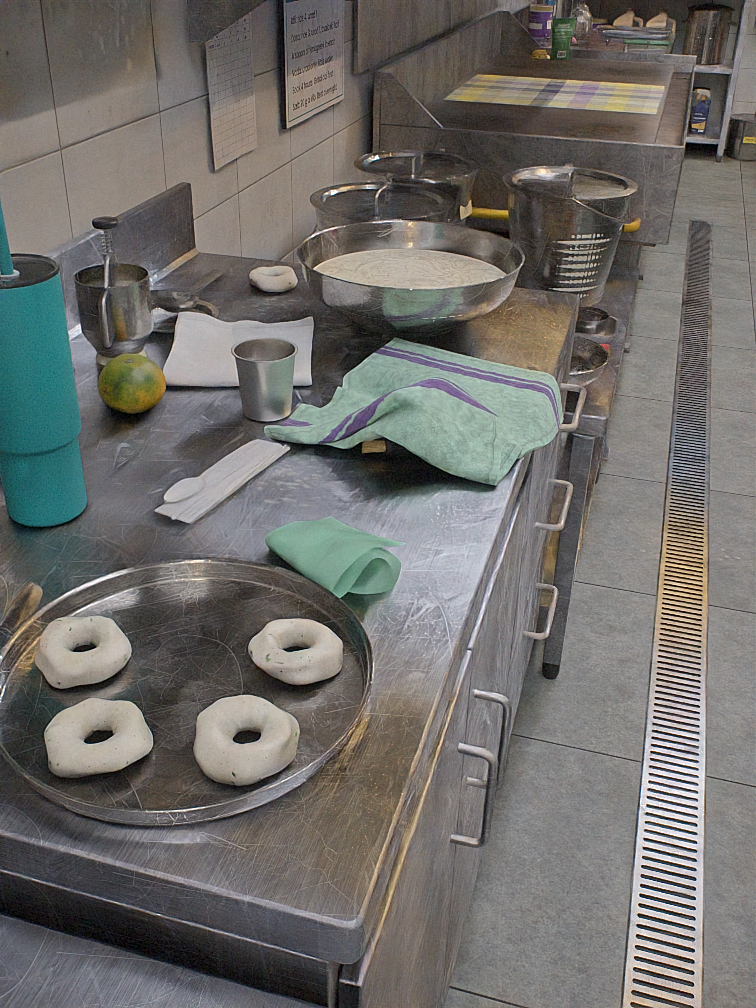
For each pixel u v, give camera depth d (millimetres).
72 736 727
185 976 659
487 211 2625
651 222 2584
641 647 2218
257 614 892
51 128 1363
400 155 2447
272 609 899
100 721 750
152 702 793
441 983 1229
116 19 1473
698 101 6426
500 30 4084
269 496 1069
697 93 6331
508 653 1404
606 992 1516
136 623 878
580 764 1915
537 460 1349
